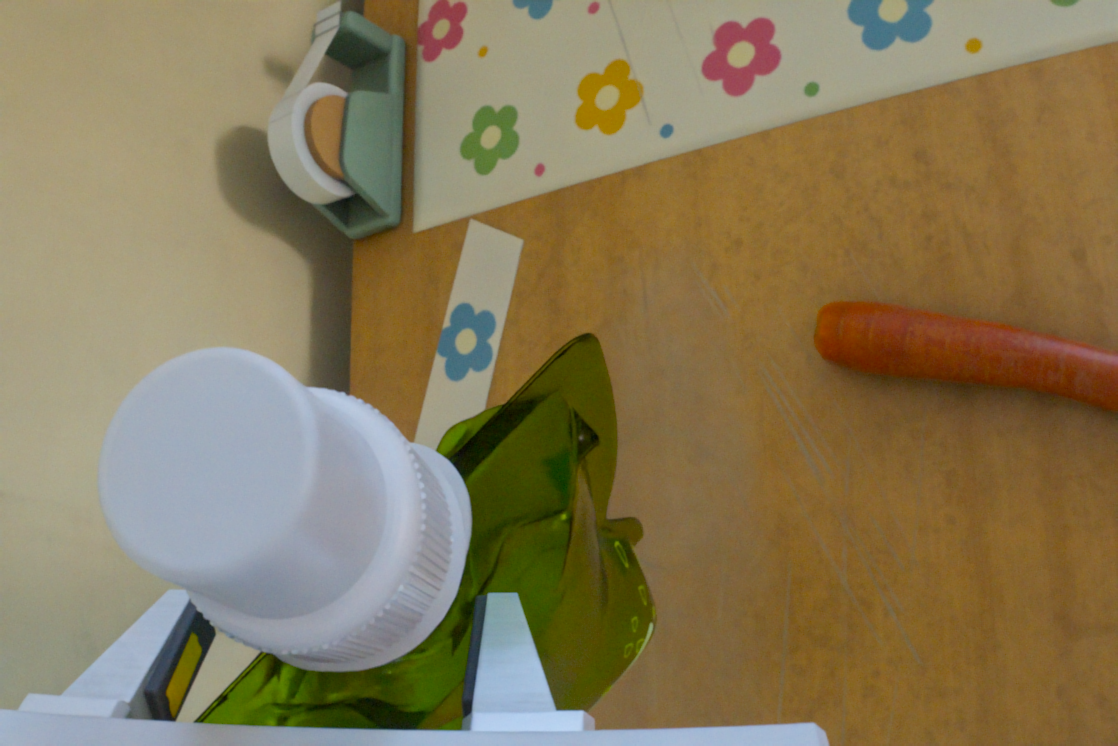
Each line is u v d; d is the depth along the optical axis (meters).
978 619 0.344
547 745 0.101
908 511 0.366
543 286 0.481
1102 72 0.347
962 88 0.379
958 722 0.341
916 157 0.386
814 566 0.383
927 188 0.381
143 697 0.132
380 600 0.103
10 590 0.395
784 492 0.396
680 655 0.409
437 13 0.557
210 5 0.538
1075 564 0.328
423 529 0.108
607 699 0.424
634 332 0.448
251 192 0.551
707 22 0.452
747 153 0.430
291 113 0.491
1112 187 0.340
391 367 0.529
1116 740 0.309
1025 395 0.348
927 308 0.374
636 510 0.432
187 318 0.502
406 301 0.531
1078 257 0.344
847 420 0.386
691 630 0.408
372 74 0.561
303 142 0.495
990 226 0.365
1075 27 0.355
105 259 0.462
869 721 0.360
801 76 0.420
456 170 0.526
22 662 0.394
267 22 0.577
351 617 0.102
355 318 0.552
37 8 0.439
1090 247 0.342
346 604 0.102
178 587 0.473
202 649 0.151
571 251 0.475
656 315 0.443
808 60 0.419
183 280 0.502
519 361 0.481
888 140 0.394
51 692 0.403
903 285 0.381
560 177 0.486
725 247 0.429
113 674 0.133
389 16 0.582
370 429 0.108
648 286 0.447
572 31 0.497
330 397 0.110
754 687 0.388
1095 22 0.351
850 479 0.381
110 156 0.470
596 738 0.102
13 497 0.403
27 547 0.406
